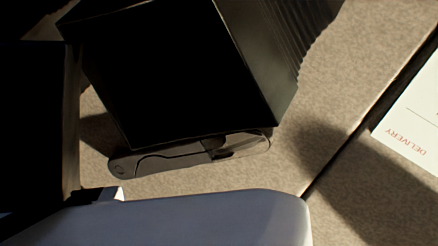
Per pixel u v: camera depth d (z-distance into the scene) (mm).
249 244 182
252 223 195
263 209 204
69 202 223
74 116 310
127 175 561
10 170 352
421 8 423
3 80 348
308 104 484
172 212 209
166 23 421
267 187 534
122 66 402
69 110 278
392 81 455
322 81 471
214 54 440
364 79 460
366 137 482
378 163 489
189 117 396
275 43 366
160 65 416
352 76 462
